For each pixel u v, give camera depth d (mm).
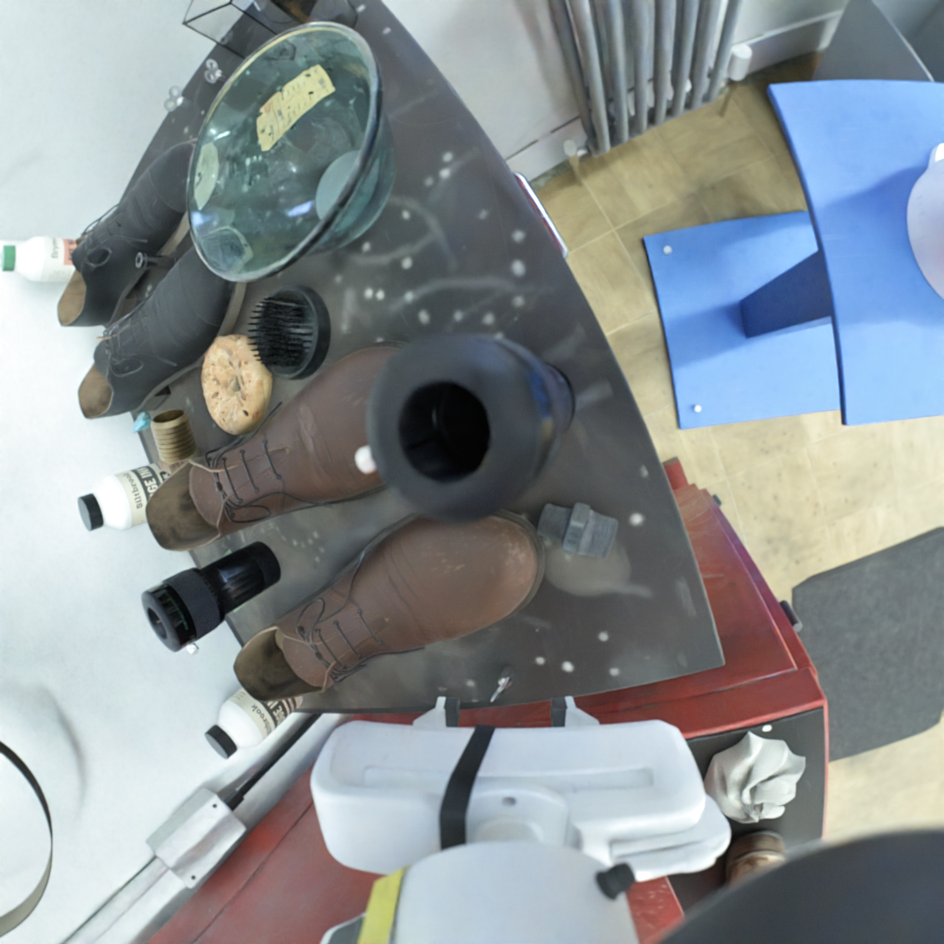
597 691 275
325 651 257
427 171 210
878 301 228
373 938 78
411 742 189
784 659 279
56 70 163
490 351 104
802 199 636
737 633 346
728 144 661
